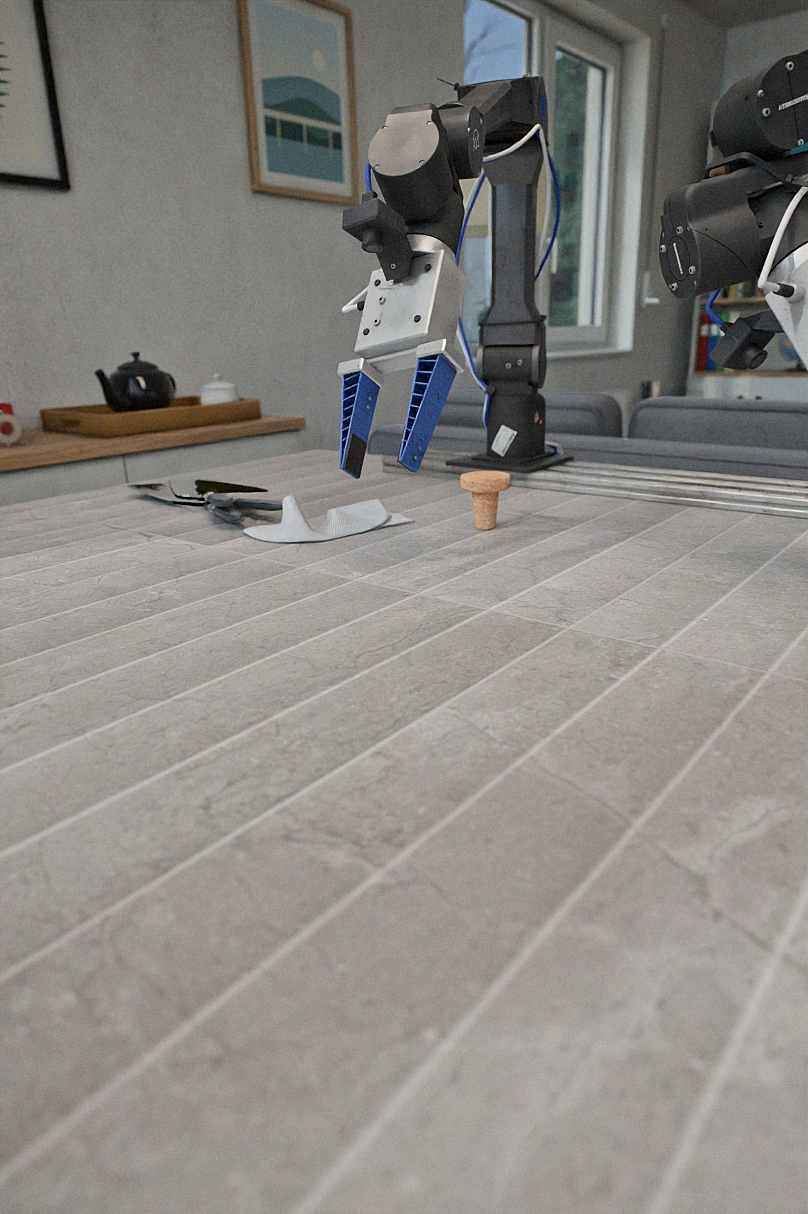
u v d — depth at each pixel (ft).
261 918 0.921
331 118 7.458
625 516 2.799
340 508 2.885
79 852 1.048
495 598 1.988
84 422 5.243
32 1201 0.625
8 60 5.319
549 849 1.029
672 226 1.885
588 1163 0.642
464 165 2.248
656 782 1.172
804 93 1.743
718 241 1.815
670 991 0.805
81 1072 0.734
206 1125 0.681
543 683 1.507
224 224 6.860
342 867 1.005
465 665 1.597
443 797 1.149
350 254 8.025
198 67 6.403
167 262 6.524
